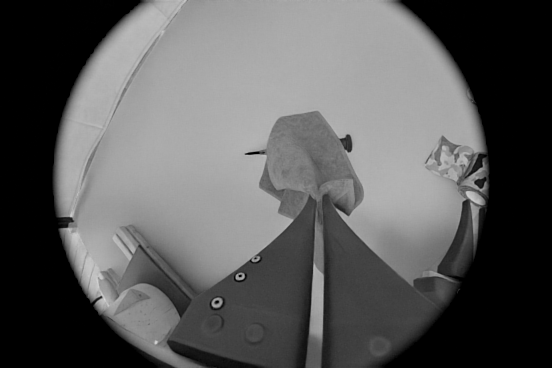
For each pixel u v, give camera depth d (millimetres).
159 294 267
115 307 223
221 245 292
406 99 238
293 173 136
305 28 276
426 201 228
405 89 239
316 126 255
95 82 303
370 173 246
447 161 218
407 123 237
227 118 299
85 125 326
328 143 241
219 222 294
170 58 335
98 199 366
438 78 227
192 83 319
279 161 167
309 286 52
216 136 302
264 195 279
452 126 222
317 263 155
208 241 298
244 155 289
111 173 358
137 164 341
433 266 219
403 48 240
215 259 293
